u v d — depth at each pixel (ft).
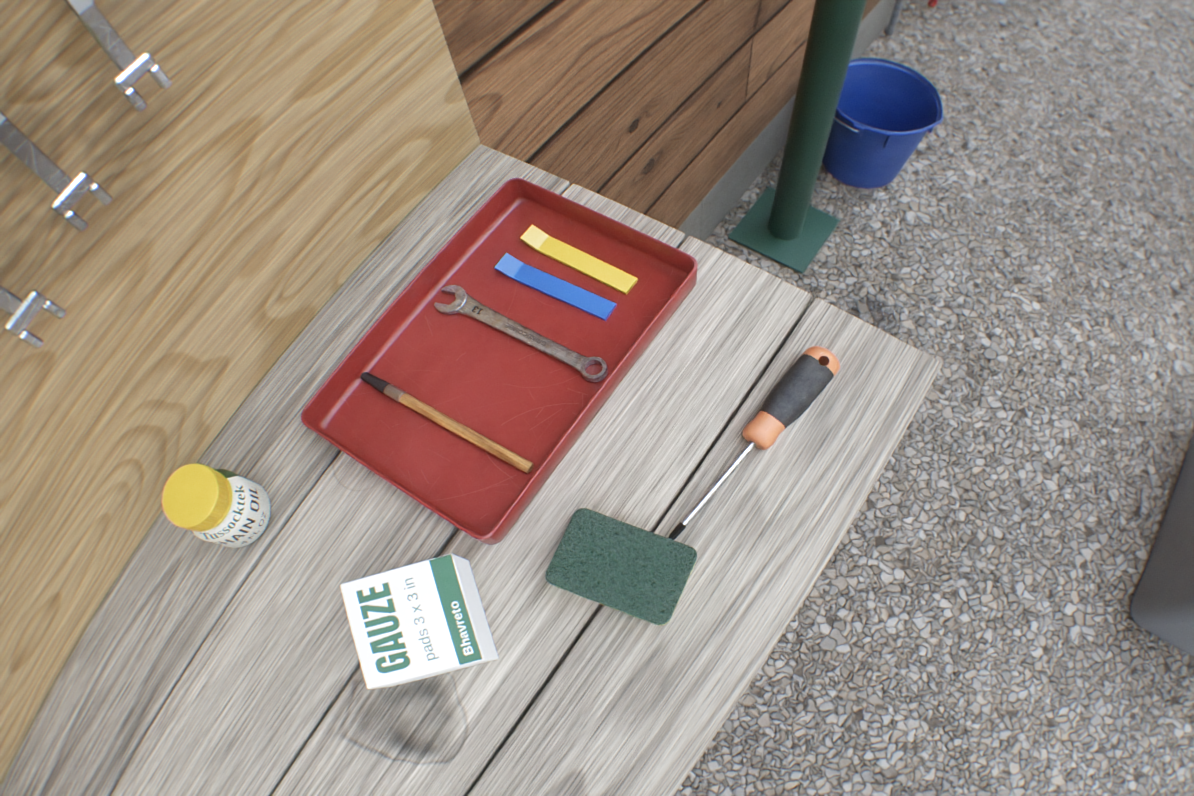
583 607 1.723
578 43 2.412
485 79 2.106
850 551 4.653
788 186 4.765
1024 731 4.239
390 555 1.755
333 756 1.576
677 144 3.827
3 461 1.182
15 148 0.835
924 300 5.296
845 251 5.429
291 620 1.690
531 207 2.101
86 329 1.256
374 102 1.670
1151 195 5.766
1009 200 5.659
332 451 1.846
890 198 5.620
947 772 4.158
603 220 1.984
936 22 6.469
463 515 1.784
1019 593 4.556
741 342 1.965
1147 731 4.208
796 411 1.815
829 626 4.487
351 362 1.842
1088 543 4.672
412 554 1.758
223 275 1.561
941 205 5.613
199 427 1.761
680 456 1.855
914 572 4.607
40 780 1.481
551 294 1.980
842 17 3.239
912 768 4.172
